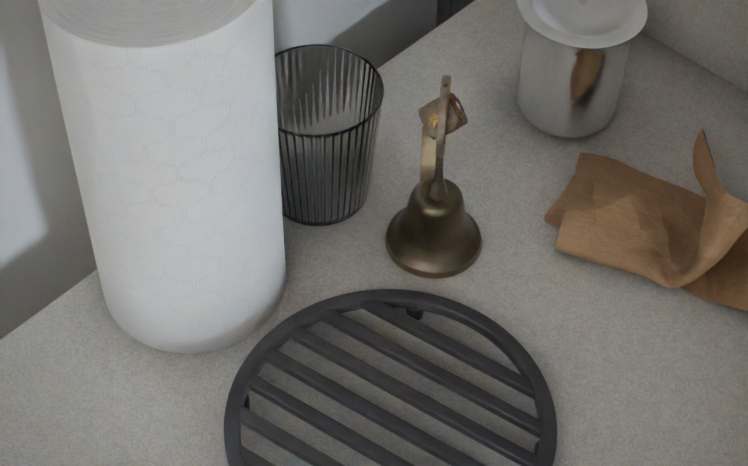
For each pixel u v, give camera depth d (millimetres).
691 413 703
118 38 555
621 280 765
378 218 795
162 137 593
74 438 688
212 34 559
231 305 704
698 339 737
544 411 683
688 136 847
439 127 682
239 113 606
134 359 723
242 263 684
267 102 628
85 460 679
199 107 586
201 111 588
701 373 721
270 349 707
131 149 601
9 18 676
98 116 591
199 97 581
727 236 730
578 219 770
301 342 714
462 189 812
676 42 895
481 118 855
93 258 852
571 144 840
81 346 728
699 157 761
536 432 676
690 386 715
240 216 657
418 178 818
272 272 719
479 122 852
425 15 1008
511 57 895
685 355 729
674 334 739
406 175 819
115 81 568
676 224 783
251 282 702
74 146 633
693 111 863
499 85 876
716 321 746
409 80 878
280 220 710
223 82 584
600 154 834
